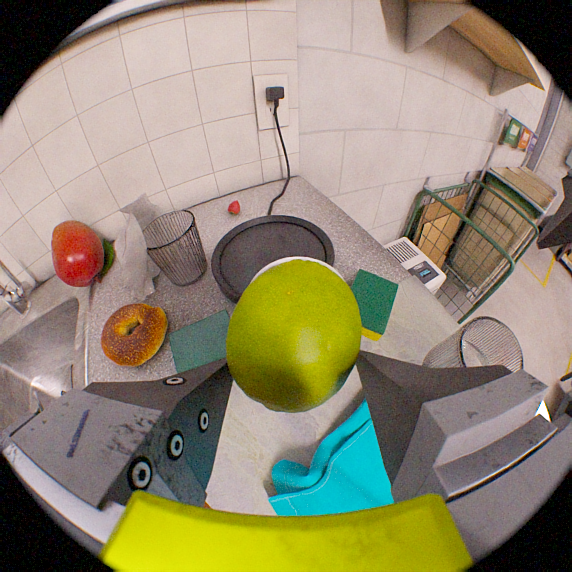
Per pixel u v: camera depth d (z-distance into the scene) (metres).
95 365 0.224
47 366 0.343
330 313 0.072
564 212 0.066
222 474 0.160
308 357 0.067
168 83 0.236
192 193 0.420
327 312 0.072
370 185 0.653
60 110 0.156
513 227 0.829
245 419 0.197
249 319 0.074
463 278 1.326
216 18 0.174
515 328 1.124
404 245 0.821
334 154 0.512
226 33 0.205
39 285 0.331
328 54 0.297
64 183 0.247
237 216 0.406
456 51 0.315
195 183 0.407
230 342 0.080
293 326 0.068
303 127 0.422
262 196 0.449
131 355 0.214
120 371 0.223
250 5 0.171
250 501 0.144
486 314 1.225
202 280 0.312
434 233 0.998
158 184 0.367
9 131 0.103
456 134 0.616
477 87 0.445
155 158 0.326
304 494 0.125
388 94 0.415
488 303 1.279
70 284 0.263
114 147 0.267
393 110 0.460
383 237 0.928
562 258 1.460
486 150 0.782
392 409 0.054
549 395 0.753
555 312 1.143
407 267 0.749
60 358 0.358
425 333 0.246
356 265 0.320
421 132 0.554
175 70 0.224
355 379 0.219
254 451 0.176
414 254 0.789
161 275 0.321
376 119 0.468
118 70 0.172
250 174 0.453
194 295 0.295
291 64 0.293
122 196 0.340
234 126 0.355
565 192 0.066
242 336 0.074
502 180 0.757
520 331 1.103
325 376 0.069
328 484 0.128
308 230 0.351
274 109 0.341
